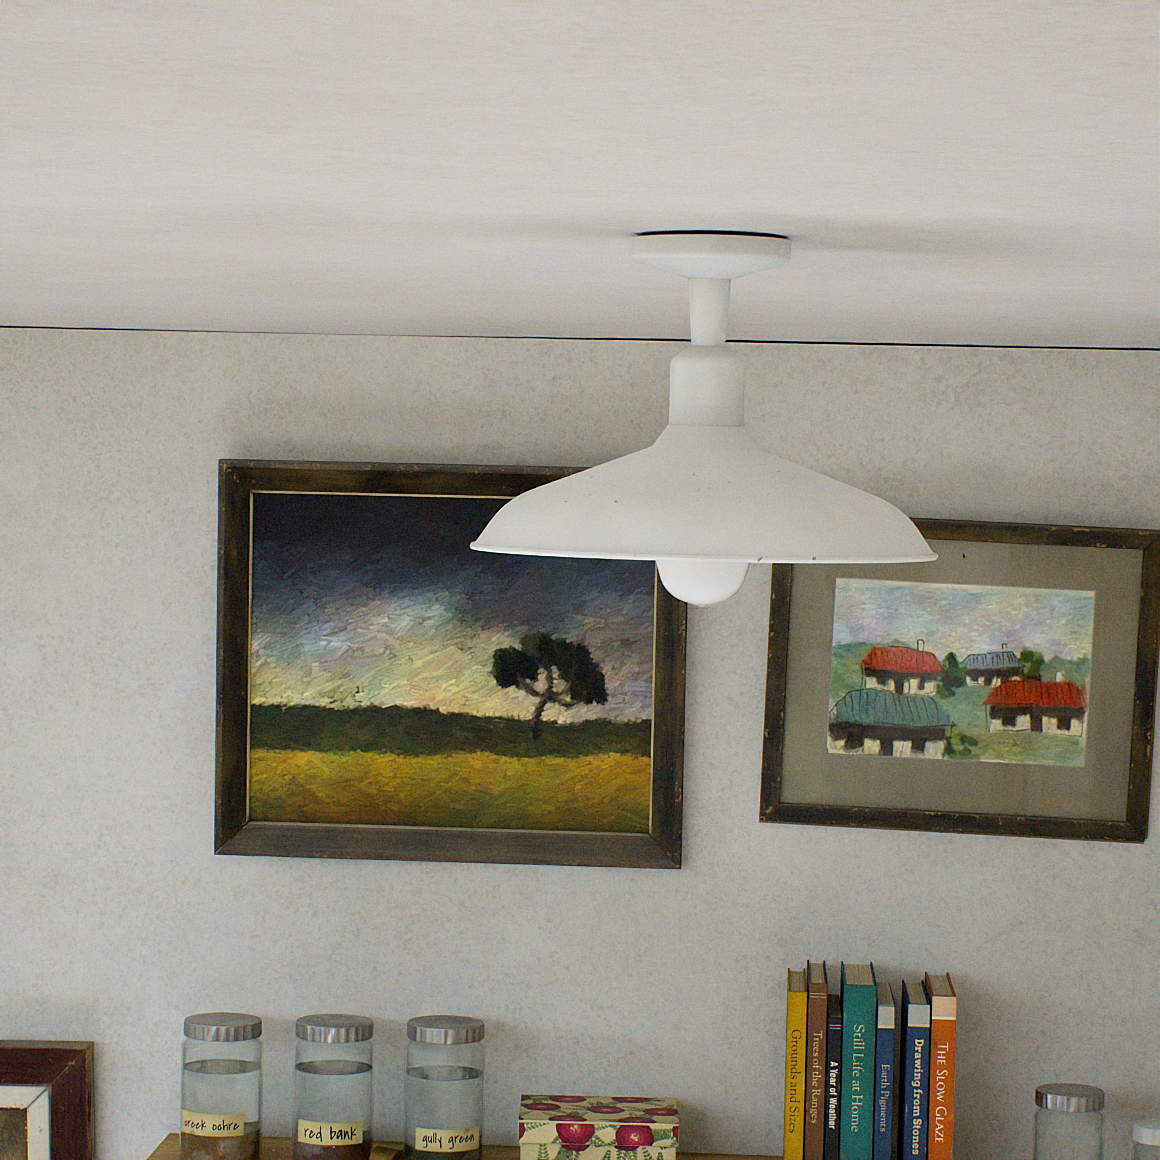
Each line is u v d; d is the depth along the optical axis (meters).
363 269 2.182
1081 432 3.439
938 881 3.468
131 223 1.785
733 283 2.246
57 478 3.515
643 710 3.466
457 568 3.468
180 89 1.098
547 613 3.465
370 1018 3.516
